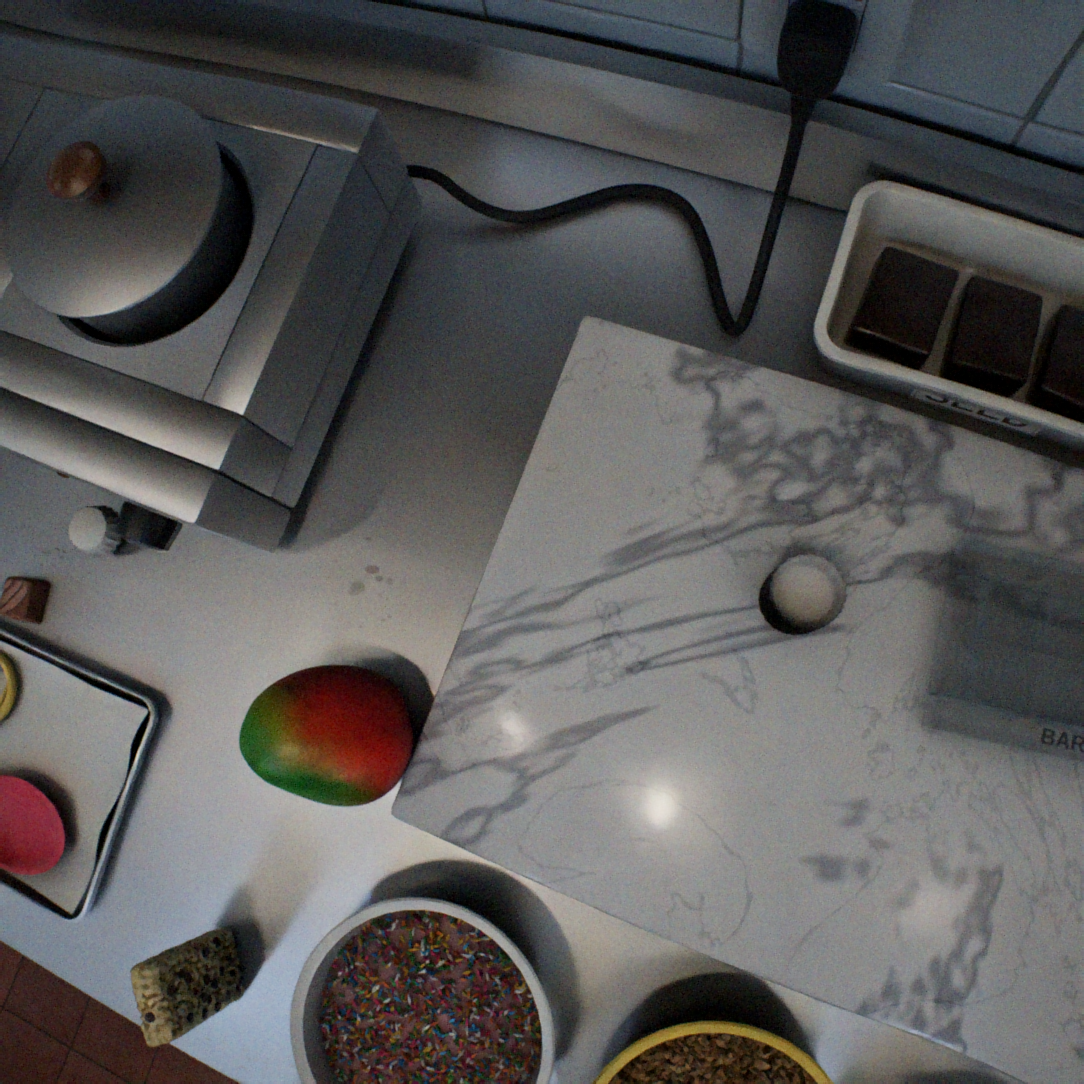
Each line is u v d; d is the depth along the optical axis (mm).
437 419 519
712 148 492
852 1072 415
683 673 440
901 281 461
